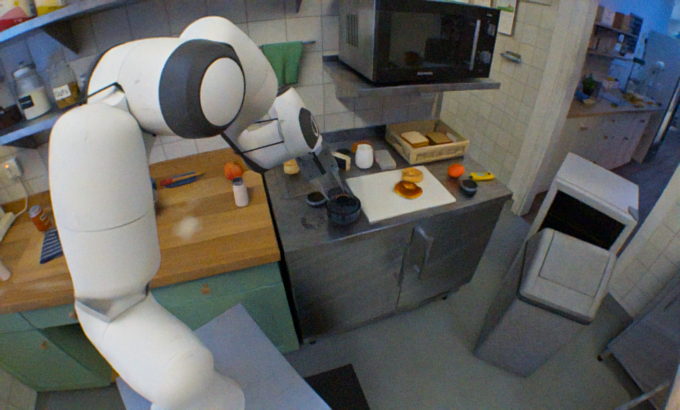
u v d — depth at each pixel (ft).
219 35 1.065
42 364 3.067
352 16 3.251
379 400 4.368
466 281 5.160
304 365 4.855
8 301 2.217
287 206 3.633
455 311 5.683
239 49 1.149
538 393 4.191
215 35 1.059
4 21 1.724
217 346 2.169
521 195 7.638
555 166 7.879
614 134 8.250
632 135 8.943
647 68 9.277
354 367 4.840
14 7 1.739
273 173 4.195
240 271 3.224
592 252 3.229
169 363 0.905
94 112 0.709
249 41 1.225
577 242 3.338
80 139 0.665
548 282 3.423
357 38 3.274
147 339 0.943
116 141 0.743
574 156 5.091
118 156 0.755
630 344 3.770
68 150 0.657
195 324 3.570
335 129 4.815
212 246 3.097
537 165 6.946
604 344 4.703
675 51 7.769
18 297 2.286
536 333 3.774
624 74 9.574
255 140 2.101
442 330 5.366
